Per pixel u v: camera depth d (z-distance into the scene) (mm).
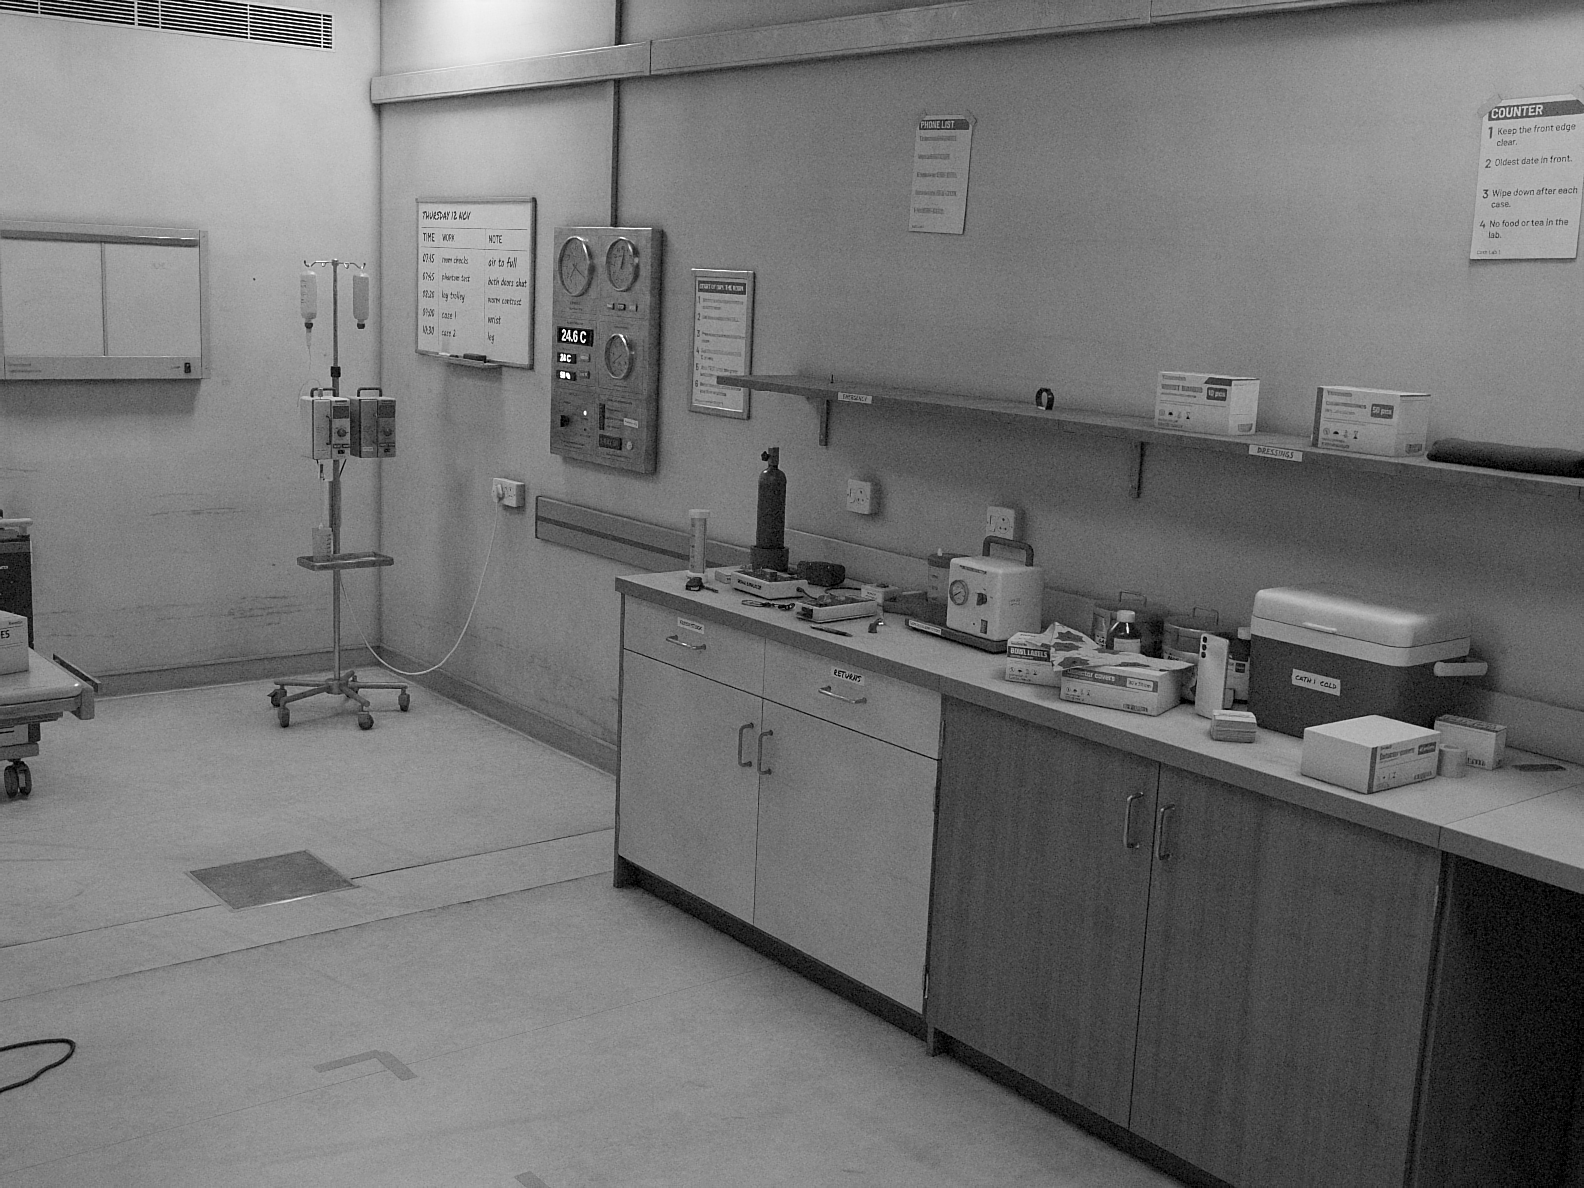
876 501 4779
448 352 6663
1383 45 3477
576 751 6168
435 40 6566
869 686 3981
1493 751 3184
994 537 4093
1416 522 3505
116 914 4567
